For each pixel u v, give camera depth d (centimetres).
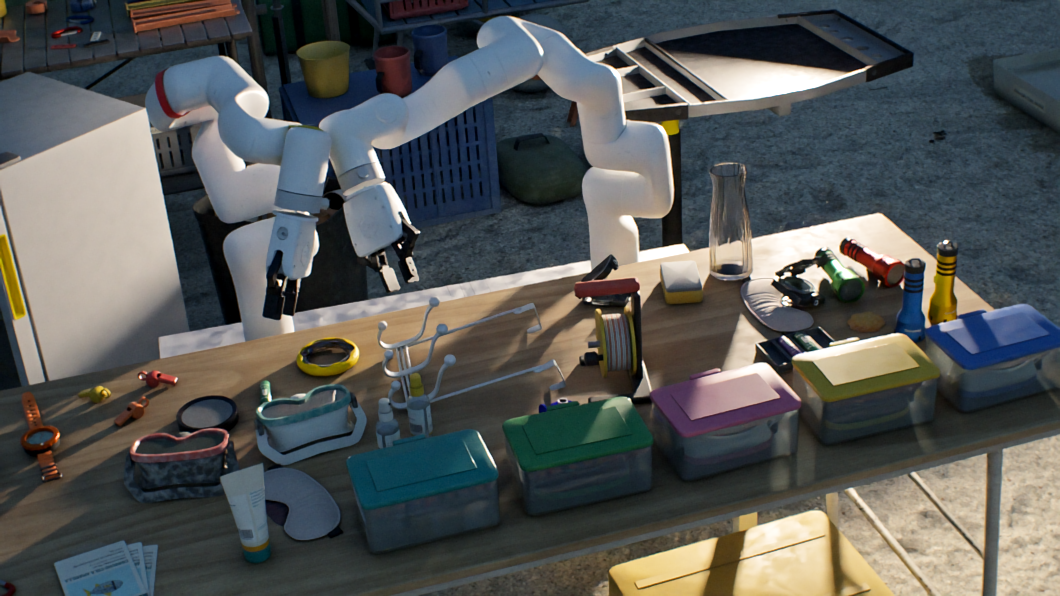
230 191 273.5
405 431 238.4
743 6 632.8
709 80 365.7
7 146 324.1
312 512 219.2
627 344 239.2
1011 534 319.6
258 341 266.1
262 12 490.2
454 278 437.4
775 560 281.2
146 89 592.1
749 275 275.7
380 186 249.9
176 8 429.2
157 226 350.1
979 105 525.0
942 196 464.0
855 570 277.0
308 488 224.9
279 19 492.8
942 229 444.8
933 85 543.7
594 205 285.9
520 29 260.6
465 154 461.3
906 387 228.4
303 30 607.6
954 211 454.5
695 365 249.9
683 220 460.7
